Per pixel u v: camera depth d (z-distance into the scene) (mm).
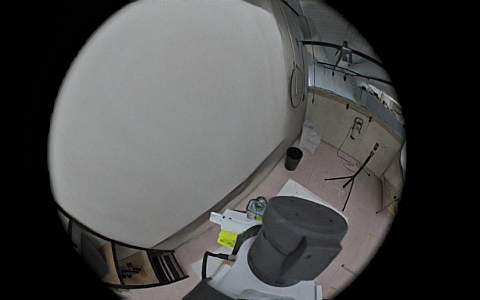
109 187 179
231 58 268
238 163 577
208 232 1049
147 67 146
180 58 185
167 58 164
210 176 479
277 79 468
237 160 558
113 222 195
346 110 801
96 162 131
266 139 666
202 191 492
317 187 1038
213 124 365
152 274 295
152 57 137
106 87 92
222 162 488
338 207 691
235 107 389
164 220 406
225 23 164
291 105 1015
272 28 246
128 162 217
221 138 418
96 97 79
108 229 168
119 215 220
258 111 488
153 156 271
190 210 501
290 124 1222
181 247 909
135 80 144
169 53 158
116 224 208
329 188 937
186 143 330
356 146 844
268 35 269
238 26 190
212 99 315
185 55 187
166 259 635
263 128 584
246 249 57
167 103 234
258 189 1337
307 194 478
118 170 197
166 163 311
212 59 238
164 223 414
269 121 595
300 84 911
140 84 159
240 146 520
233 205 1167
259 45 287
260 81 401
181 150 329
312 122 1300
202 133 353
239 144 508
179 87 232
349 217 490
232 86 334
